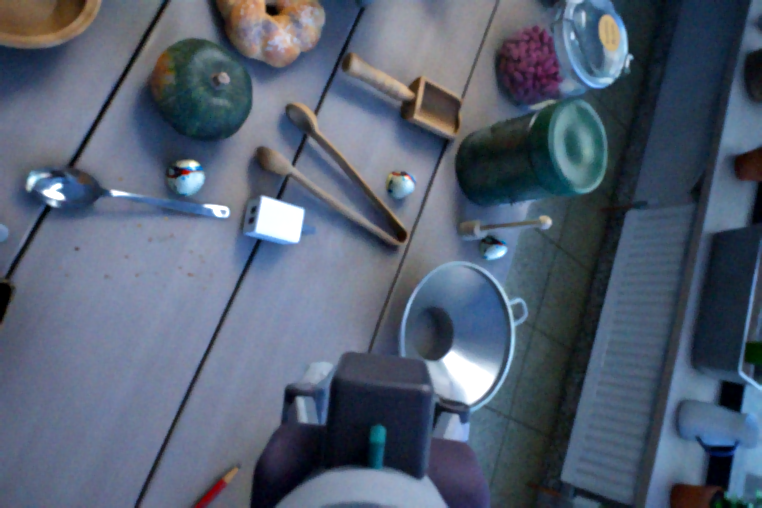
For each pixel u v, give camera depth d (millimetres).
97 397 389
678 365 1421
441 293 528
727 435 1318
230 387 442
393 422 116
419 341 553
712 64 1997
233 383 444
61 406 376
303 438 133
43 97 377
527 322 1769
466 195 593
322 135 476
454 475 124
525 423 1745
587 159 518
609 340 1707
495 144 542
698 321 1487
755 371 1435
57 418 375
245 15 432
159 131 419
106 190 384
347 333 505
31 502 365
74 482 379
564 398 1843
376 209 529
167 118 400
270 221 434
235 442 443
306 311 482
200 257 432
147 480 411
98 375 390
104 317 393
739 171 1632
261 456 127
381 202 513
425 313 559
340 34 513
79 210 387
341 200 507
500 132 543
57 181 378
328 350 493
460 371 535
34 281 370
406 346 494
